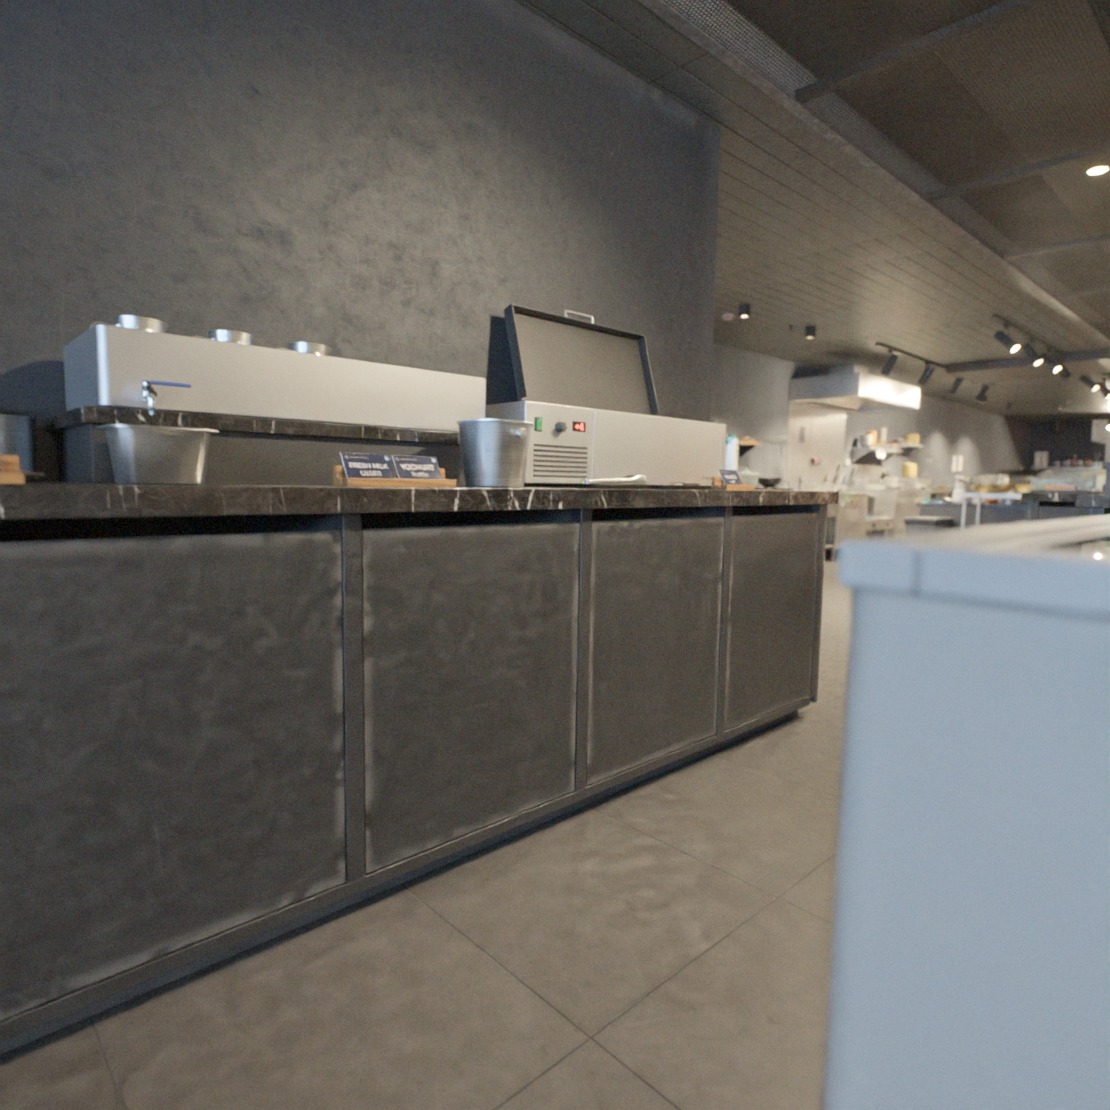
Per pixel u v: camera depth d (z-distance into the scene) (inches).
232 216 70.83
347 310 79.86
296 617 52.35
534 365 94.52
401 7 81.39
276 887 52.96
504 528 65.19
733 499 88.25
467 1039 45.73
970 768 15.89
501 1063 43.89
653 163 112.86
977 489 253.84
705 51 102.10
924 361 342.66
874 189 148.43
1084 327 270.50
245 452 58.65
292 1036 45.76
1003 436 599.03
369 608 56.39
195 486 45.72
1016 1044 15.51
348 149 78.44
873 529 370.76
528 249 96.92
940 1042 16.67
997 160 134.19
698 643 87.82
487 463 65.98
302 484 62.17
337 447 64.11
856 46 100.27
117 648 44.55
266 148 72.52
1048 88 113.60
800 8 101.94
